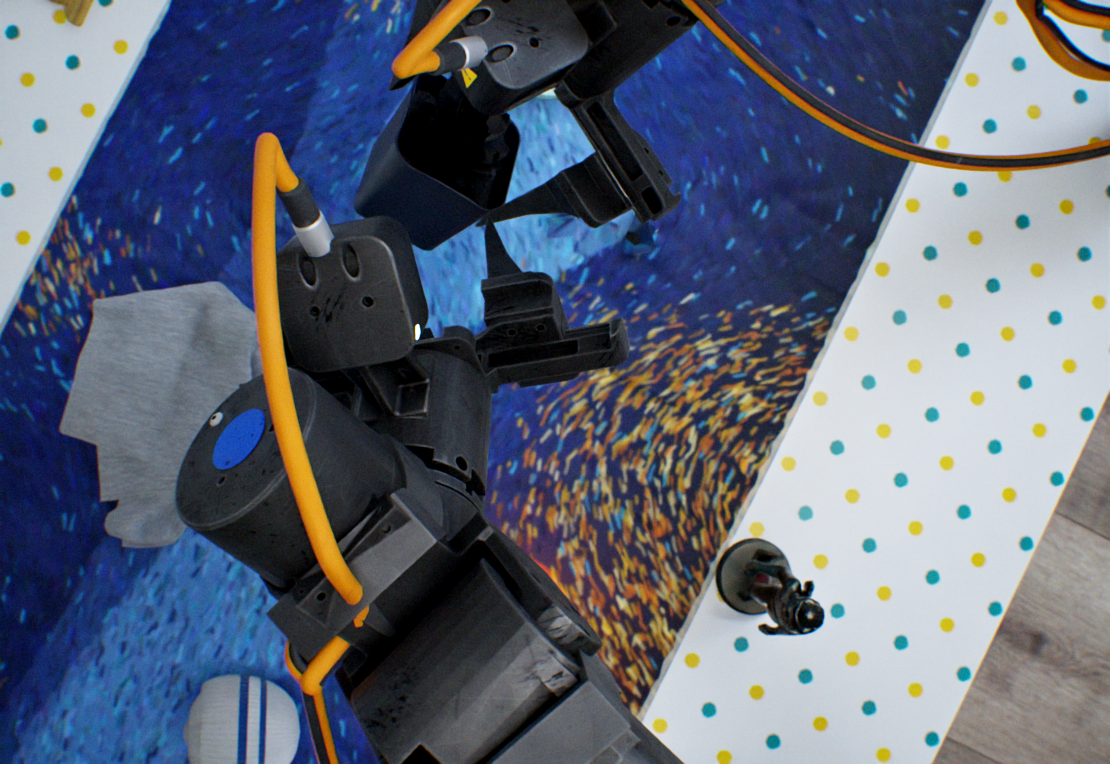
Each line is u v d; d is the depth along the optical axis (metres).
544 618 0.386
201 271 0.850
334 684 0.842
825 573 0.849
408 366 0.466
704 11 0.465
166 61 0.855
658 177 0.558
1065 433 0.853
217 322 0.828
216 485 0.400
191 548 0.844
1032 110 0.861
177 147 0.853
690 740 0.844
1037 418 0.853
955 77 0.860
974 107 0.860
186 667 0.841
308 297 0.438
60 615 0.841
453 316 0.851
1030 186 0.859
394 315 0.437
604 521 0.847
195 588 0.843
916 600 0.848
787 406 0.851
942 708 0.846
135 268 0.850
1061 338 0.855
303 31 0.856
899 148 0.509
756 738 0.844
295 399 0.402
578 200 0.545
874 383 0.853
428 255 0.852
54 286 0.849
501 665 0.373
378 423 0.473
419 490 0.428
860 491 0.851
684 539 0.848
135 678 0.841
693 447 0.850
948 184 0.858
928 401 0.853
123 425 0.842
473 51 0.452
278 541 0.393
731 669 0.846
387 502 0.400
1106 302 0.857
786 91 0.494
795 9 0.860
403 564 0.399
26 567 0.842
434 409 0.477
